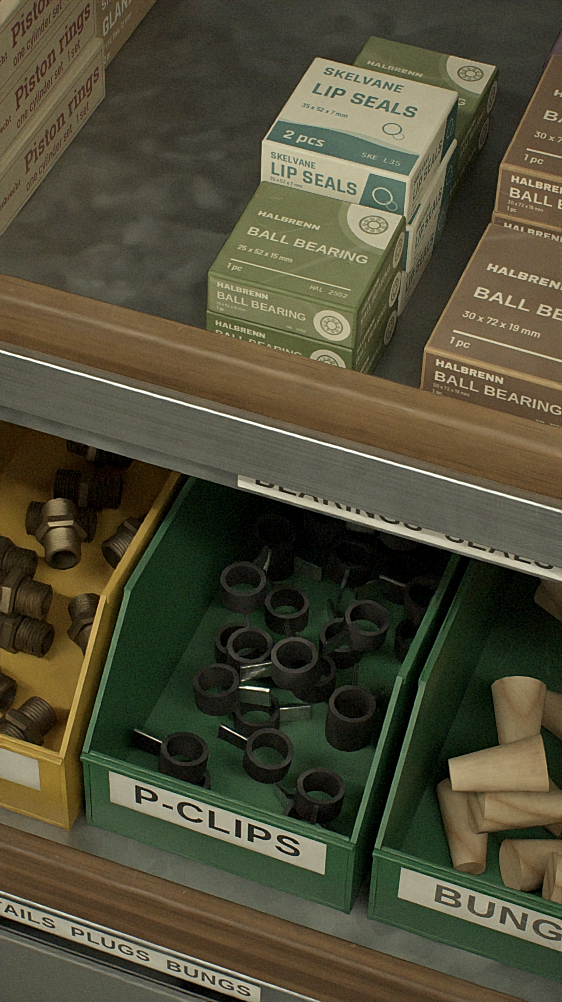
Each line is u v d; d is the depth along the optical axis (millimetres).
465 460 815
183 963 1141
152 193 961
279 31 1046
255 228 853
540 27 1054
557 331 835
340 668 1265
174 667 1259
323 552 1326
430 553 1316
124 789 1154
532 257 864
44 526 1268
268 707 1237
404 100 891
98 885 1119
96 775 1156
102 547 1303
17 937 1327
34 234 940
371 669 1265
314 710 1244
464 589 1141
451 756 1224
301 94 892
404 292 903
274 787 1195
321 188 876
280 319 838
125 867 1120
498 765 1118
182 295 916
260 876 1163
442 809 1182
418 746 1136
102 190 961
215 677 1218
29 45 912
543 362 823
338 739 1219
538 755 1115
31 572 1301
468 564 1154
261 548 1280
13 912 1169
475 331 833
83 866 1120
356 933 1149
